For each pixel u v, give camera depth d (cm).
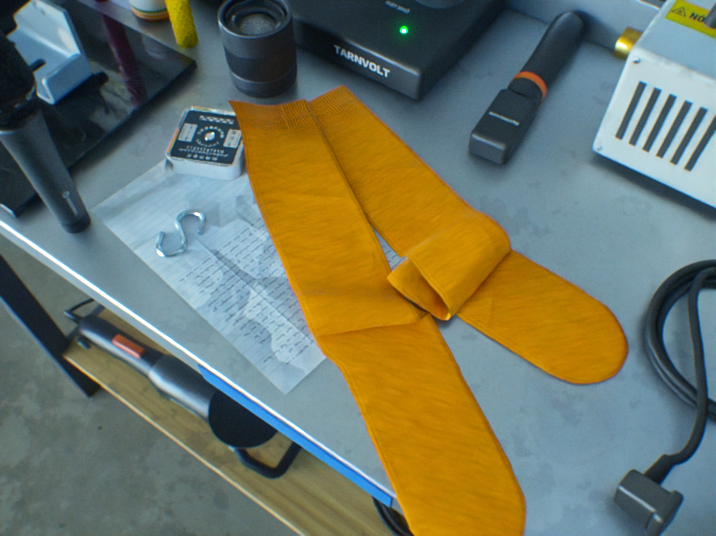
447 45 62.3
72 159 57.8
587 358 49.4
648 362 49.6
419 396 47.8
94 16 67.9
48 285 151.9
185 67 64.0
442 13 64.5
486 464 45.2
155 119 62.2
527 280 53.0
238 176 58.2
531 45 68.2
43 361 142.0
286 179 58.1
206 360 49.4
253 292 52.4
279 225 55.5
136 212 56.4
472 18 64.3
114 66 64.0
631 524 43.5
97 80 63.0
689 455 43.7
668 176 56.5
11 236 57.0
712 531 43.3
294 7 64.7
